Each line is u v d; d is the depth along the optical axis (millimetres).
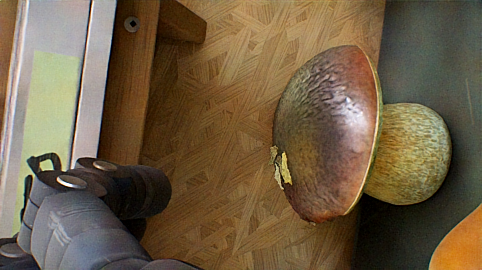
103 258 120
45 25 364
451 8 559
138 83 425
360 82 487
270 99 614
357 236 642
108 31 375
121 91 422
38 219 139
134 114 425
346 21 635
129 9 421
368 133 474
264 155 615
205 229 601
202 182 598
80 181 149
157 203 177
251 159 611
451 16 558
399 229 587
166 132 585
